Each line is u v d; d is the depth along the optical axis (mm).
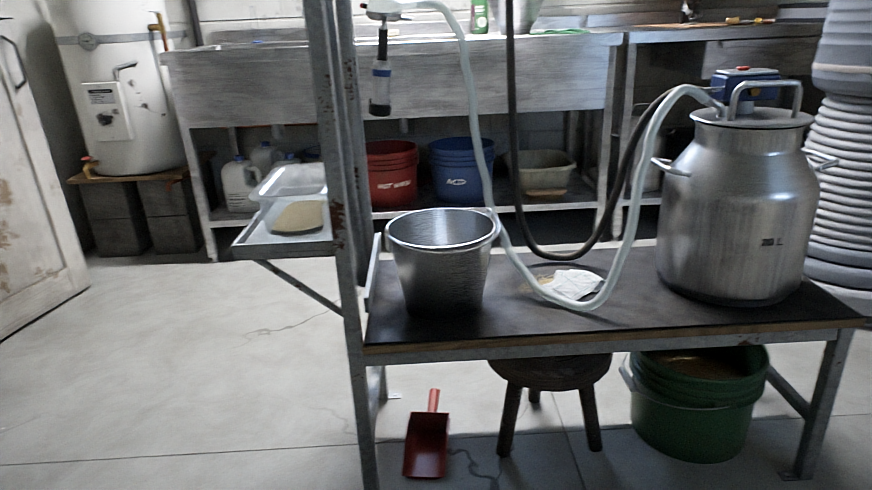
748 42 2176
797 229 1065
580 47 2191
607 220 1286
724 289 1118
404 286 1136
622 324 1094
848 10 1626
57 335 1970
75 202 2617
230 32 2676
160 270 2454
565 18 2709
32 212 2045
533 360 1234
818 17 2207
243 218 2443
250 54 2149
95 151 2431
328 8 884
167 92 2451
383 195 2476
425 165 2980
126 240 2581
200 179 2357
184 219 2553
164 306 2139
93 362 1802
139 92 2355
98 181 2440
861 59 1629
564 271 1319
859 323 1089
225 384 1664
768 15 2740
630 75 2265
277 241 1056
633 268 1323
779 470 1276
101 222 2544
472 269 1087
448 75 2213
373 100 1218
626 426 1429
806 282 1223
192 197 2605
